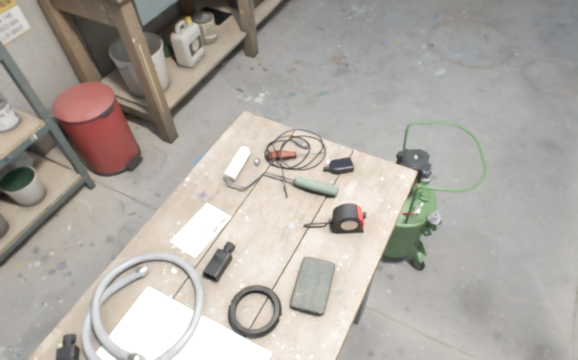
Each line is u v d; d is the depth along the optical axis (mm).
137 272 862
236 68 2797
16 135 1728
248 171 1054
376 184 1020
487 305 1741
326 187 982
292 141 1117
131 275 859
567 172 2174
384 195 998
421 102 2541
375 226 945
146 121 2492
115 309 836
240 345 785
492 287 1790
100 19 1872
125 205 2107
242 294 833
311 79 2705
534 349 1627
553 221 1990
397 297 1772
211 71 2783
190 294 852
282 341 790
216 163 1073
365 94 2600
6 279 1866
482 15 3135
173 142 2377
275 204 989
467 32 2999
